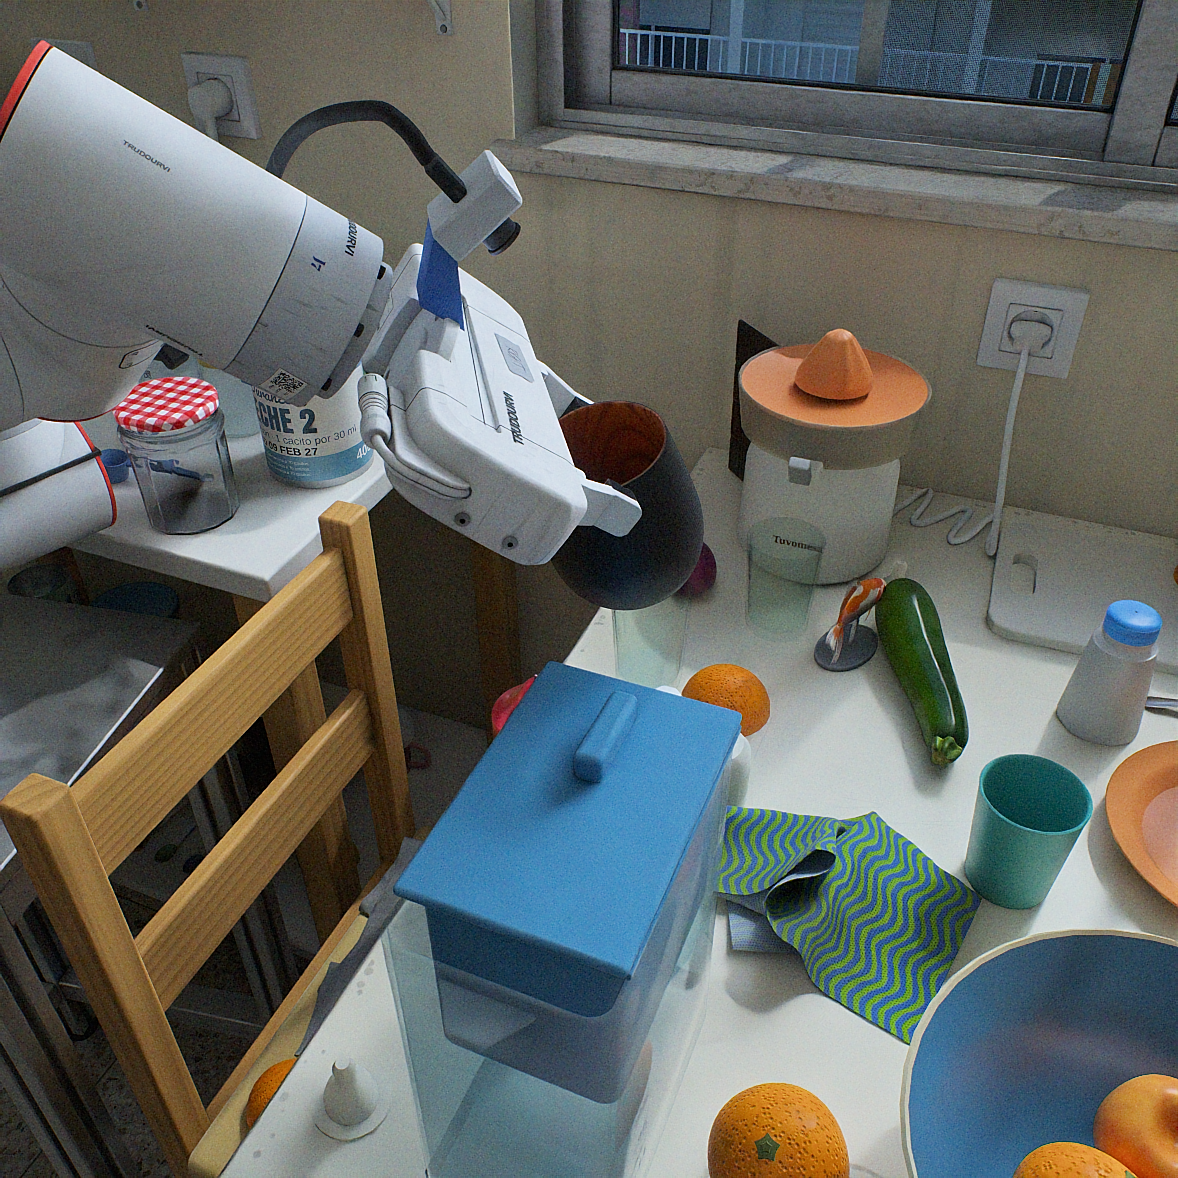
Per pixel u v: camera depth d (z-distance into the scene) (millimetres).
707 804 502
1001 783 746
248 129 1239
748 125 1122
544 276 1209
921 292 1058
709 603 1009
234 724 831
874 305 1083
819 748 861
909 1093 550
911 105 1057
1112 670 827
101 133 384
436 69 1124
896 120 1070
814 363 948
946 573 1044
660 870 460
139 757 739
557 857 466
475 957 474
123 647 960
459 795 494
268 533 962
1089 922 731
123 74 1277
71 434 862
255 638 831
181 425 897
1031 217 964
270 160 456
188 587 1783
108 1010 777
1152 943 620
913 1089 555
